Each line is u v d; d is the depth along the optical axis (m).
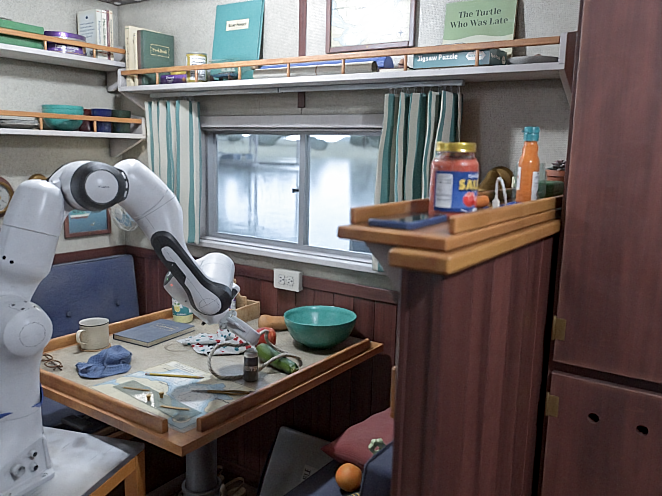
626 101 1.100
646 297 1.120
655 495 1.152
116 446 1.413
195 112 2.310
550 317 1.287
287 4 2.095
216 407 1.490
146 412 1.381
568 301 1.200
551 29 1.620
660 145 1.077
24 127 2.140
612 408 1.177
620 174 1.120
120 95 2.664
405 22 1.849
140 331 2.020
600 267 1.159
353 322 1.927
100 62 2.318
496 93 1.723
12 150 2.292
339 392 2.169
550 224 1.150
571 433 1.228
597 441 1.201
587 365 1.194
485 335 0.949
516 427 1.160
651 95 1.076
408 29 1.846
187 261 1.409
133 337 1.956
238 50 2.205
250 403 1.490
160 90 2.285
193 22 2.356
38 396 1.277
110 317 2.590
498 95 1.721
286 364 1.712
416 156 1.793
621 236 1.131
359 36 1.944
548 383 1.262
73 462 1.338
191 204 2.354
